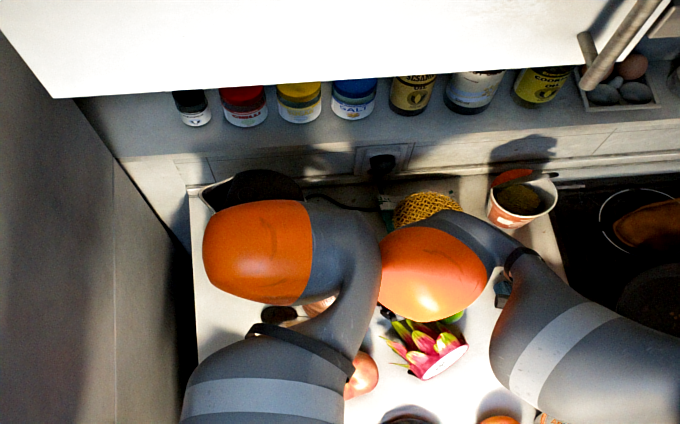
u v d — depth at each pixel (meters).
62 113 0.779
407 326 1.123
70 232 0.755
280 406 0.583
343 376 0.648
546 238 1.192
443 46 0.510
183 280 1.462
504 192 1.152
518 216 1.097
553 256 1.178
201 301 1.133
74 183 0.791
